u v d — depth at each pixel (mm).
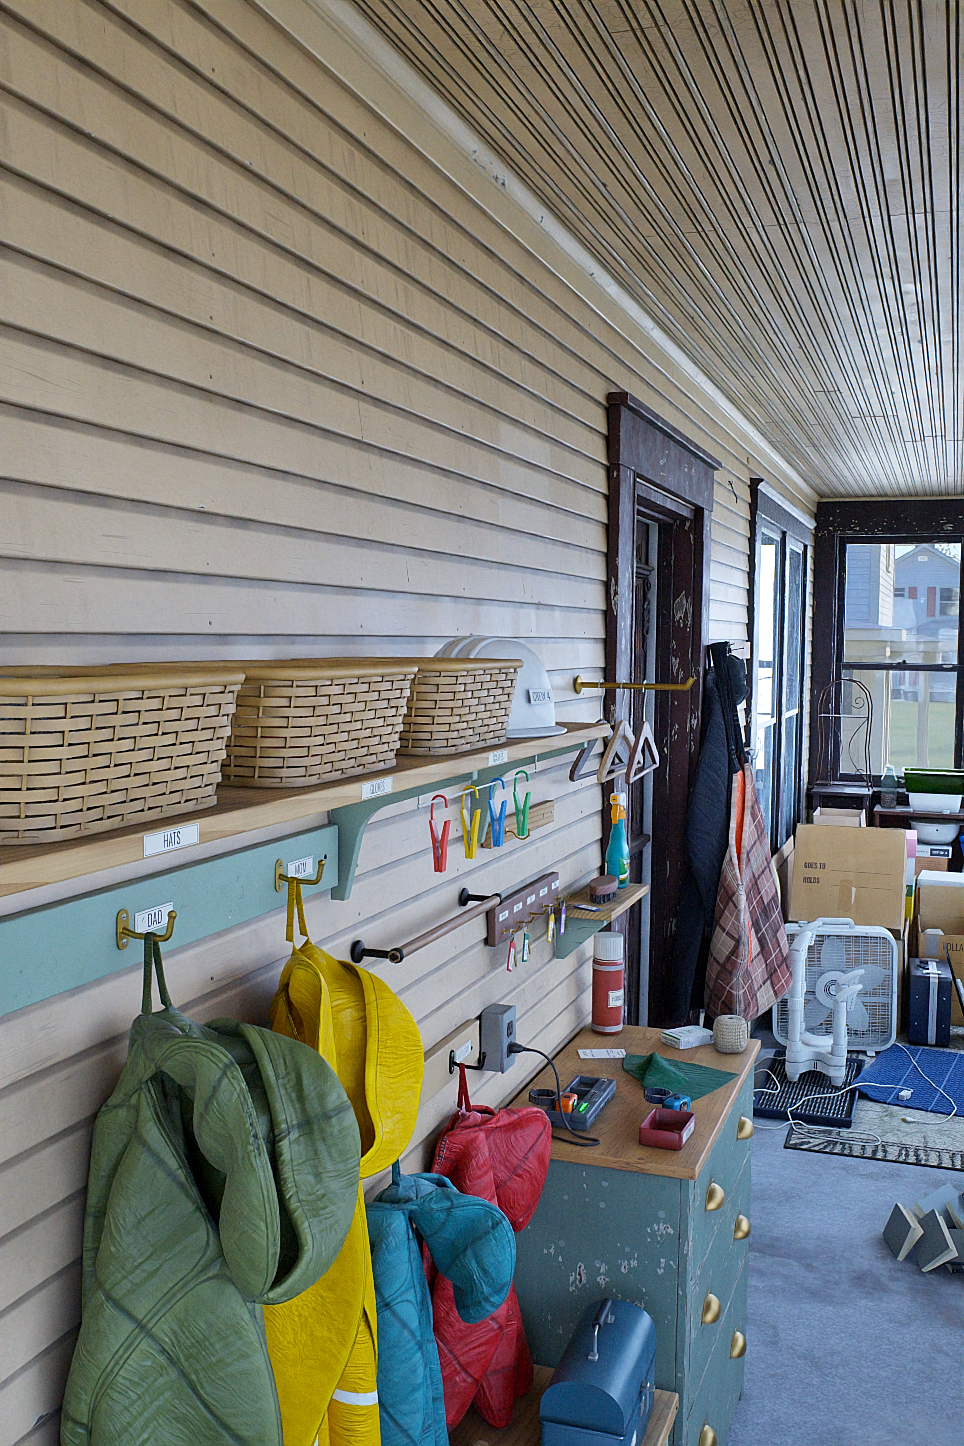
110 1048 1370
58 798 912
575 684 2973
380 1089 1589
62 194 1244
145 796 1009
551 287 2723
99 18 1291
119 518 1354
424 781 1484
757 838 4230
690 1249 2335
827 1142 4649
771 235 2723
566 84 1987
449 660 1891
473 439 2324
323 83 1741
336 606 1833
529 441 2623
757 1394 3085
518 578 2587
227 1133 1165
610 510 3201
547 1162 2323
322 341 1768
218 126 1498
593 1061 2875
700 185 2428
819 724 7828
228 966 1583
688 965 4194
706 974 4195
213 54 1485
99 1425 1242
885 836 5970
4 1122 1212
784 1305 3506
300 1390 1581
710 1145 2425
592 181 2424
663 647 4263
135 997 1405
